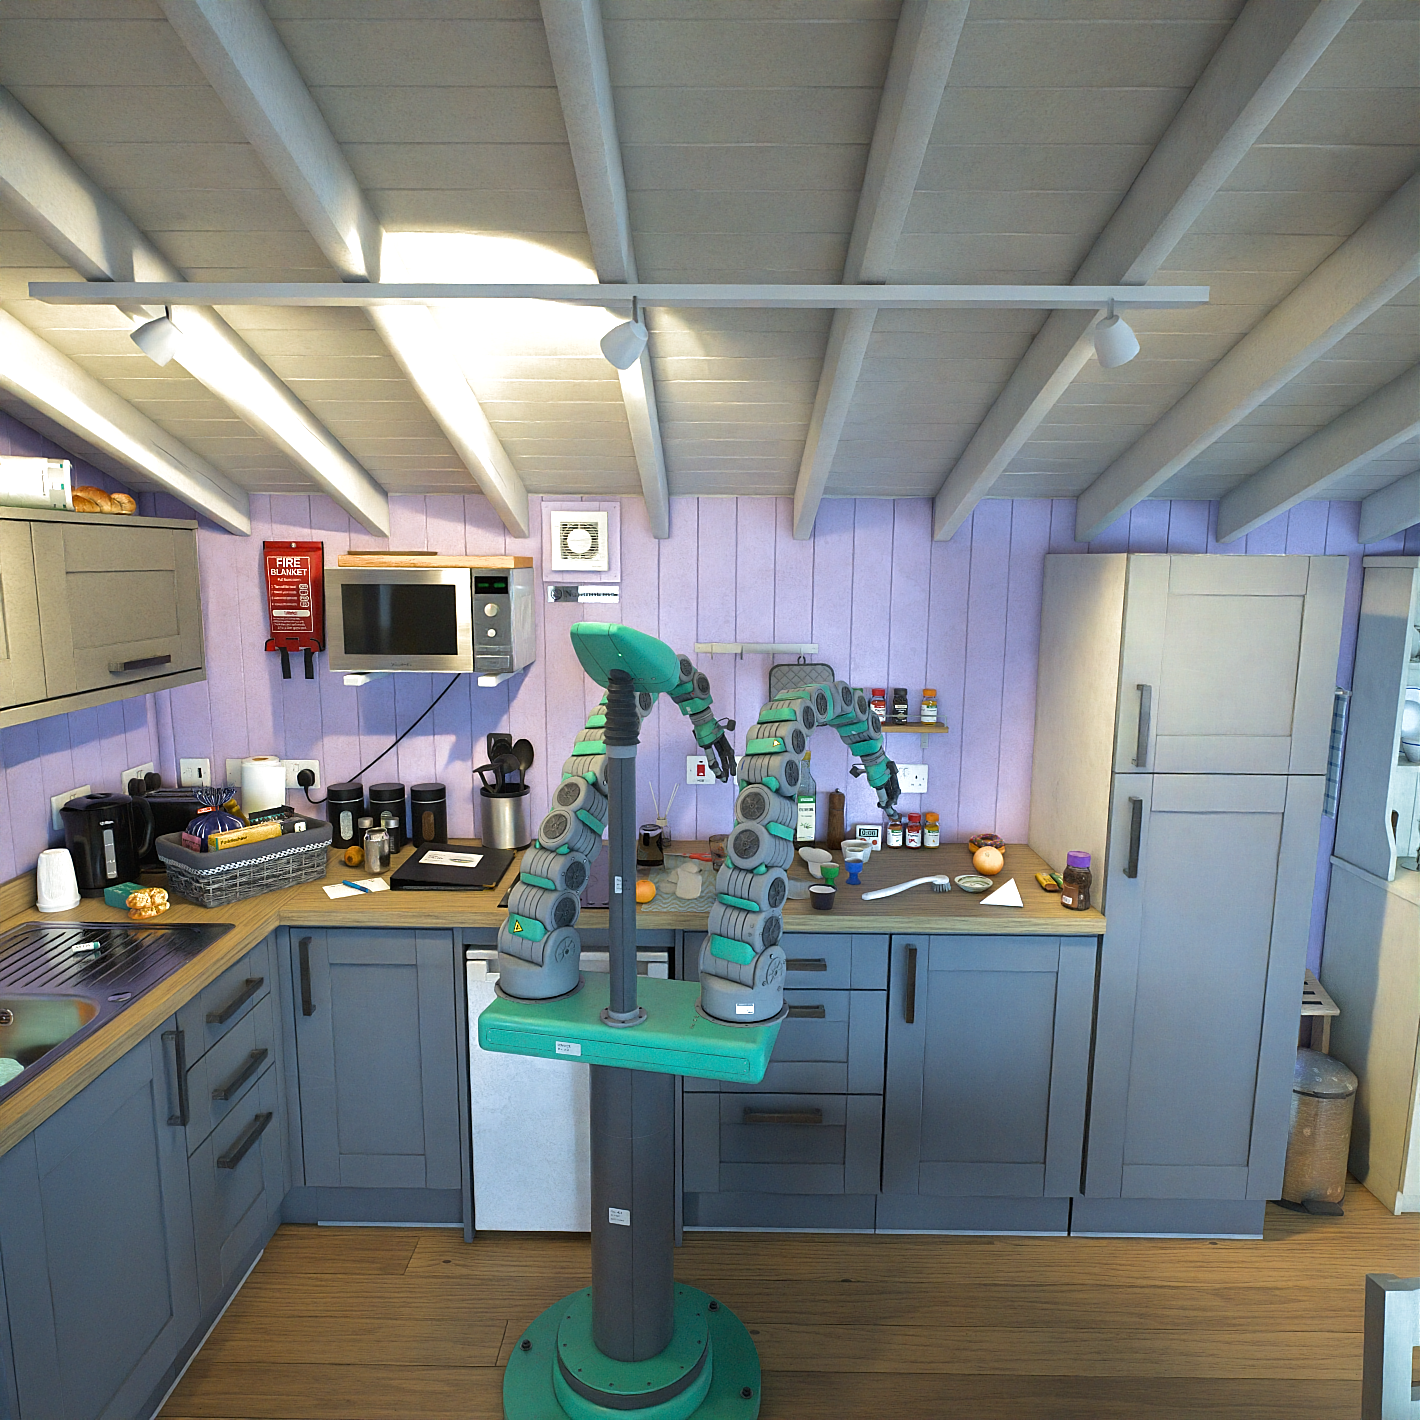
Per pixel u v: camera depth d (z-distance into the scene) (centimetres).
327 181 136.8
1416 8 115.9
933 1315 229.8
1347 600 283.2
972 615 285.1
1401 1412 115.8
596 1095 192.5
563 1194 249.9
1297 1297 236.1
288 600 282.2
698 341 194.7
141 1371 185.3
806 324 187.9
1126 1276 242.6
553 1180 249.4
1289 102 130.8
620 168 141.3
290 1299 233.3
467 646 254.3
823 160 142.8
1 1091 155.9
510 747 291.1
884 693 283.9
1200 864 235.2
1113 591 232.6
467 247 164.5
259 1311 229.5
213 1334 222.7
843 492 277.6
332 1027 244.1
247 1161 228.1
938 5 102.0
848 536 282.1
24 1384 153.8
